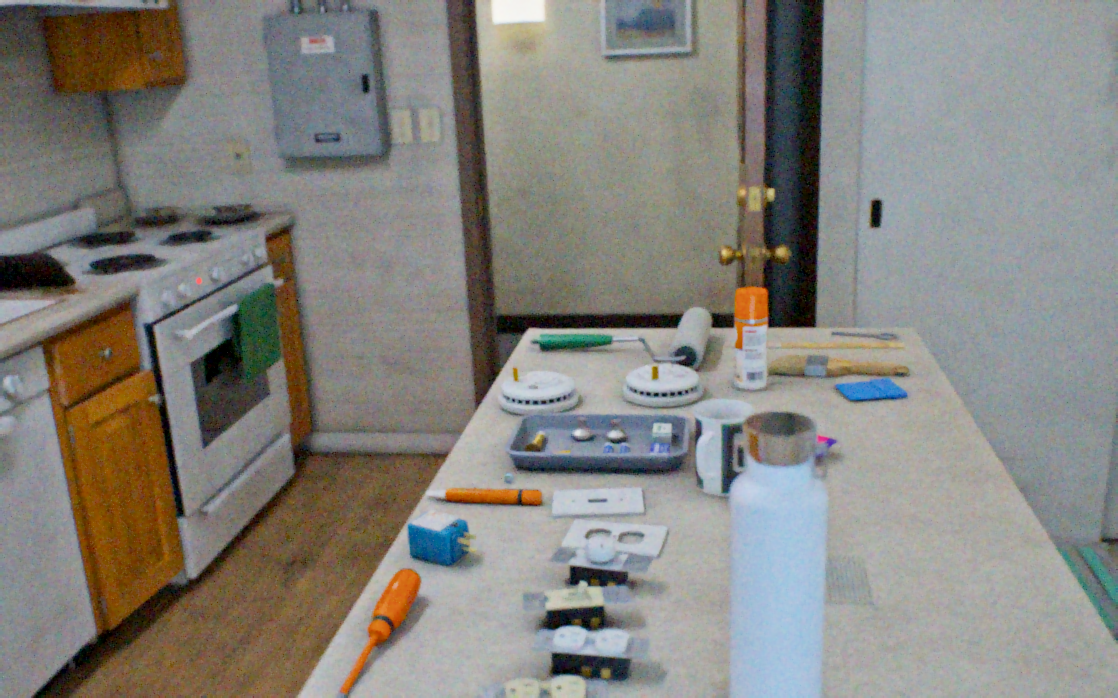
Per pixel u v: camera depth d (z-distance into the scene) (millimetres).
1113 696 891
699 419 1296
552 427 1542
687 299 5266
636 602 1077
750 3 2423
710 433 1286
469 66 3476
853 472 1363
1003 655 957
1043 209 2737
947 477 1334
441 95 3518
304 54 3435
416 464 3823
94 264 2945
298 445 3988
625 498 1307
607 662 947
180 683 2558
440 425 3880
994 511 1237
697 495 1317
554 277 5328
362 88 3439
